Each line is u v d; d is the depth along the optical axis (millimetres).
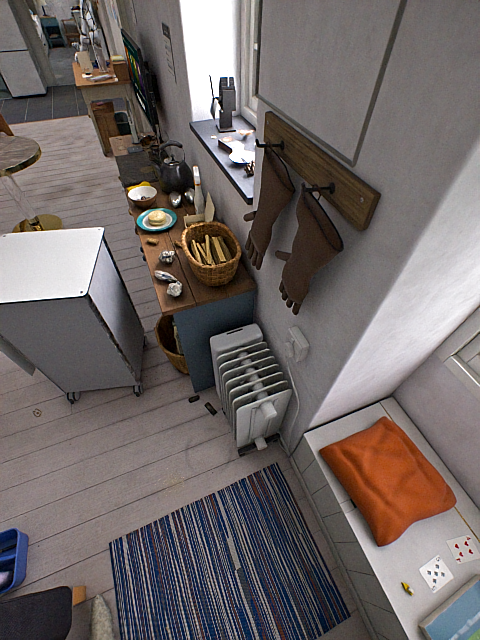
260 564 1274
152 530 1349
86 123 4458
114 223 2851
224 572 1258
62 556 1296
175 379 1826
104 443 1590
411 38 378
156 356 1927
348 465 1024
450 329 882
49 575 1258
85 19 3337
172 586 1231
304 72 586
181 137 1784
